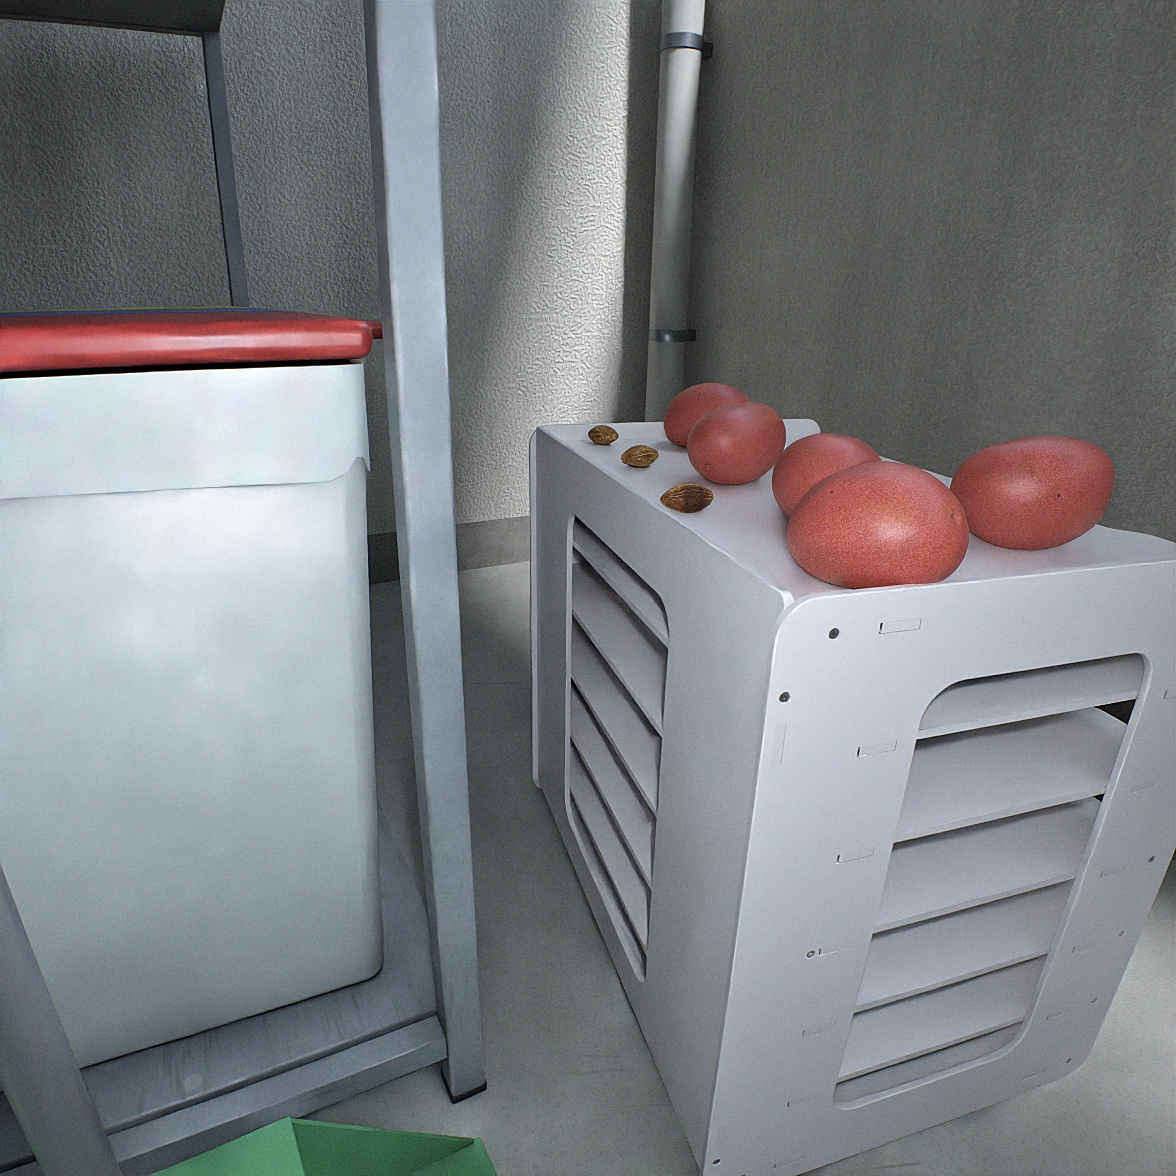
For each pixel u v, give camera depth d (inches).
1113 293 32.20
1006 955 18.17
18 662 13.82
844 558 13.00
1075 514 15.48
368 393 52.98
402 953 21.79
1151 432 31.81
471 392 56.40
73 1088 7.63
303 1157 16.39
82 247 42.52
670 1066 19.62
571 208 55.13
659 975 19.85
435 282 12.94
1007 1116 19.94
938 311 40.16
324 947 19.60
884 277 42.87
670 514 16.61
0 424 12.24
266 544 15.01
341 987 20.46
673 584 16.59
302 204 47.08
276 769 17.02
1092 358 33.50
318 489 15.04
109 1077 17.79
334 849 18.54
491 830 31.26
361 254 49.69
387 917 23.08
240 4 41.93
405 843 30.39
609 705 24.69
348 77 45.78
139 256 43.99
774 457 21.27
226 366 22.90
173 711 15.48
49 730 14.53
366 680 17.32
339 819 18.27
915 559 12.42
